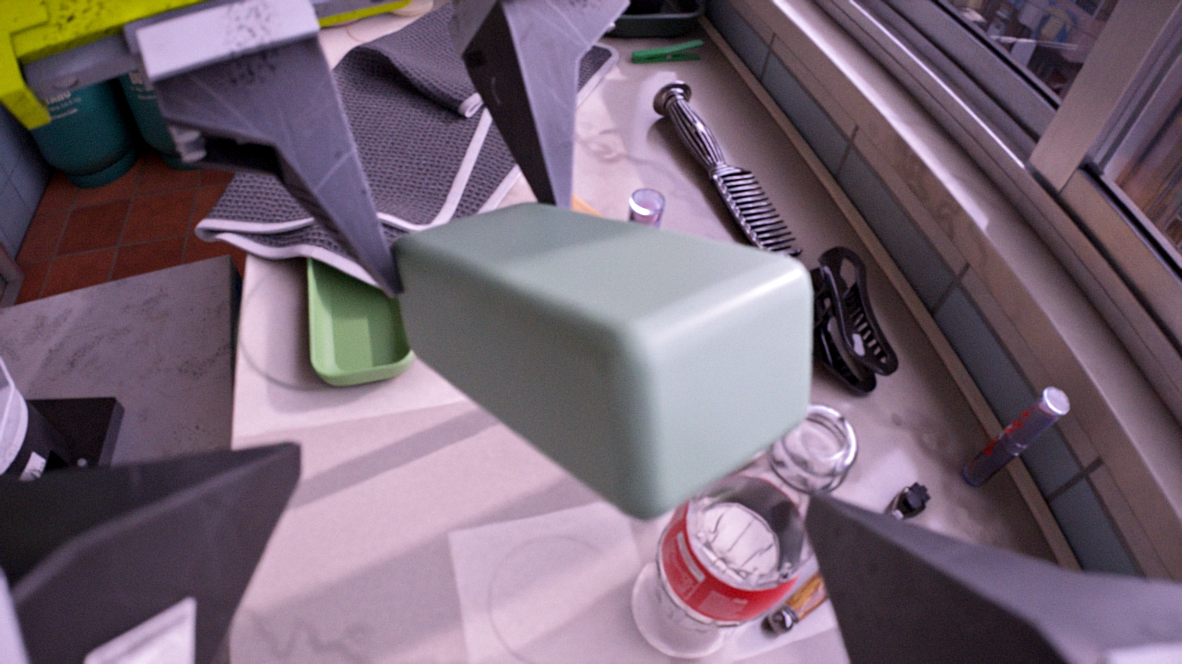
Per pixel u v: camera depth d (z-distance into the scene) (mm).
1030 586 57
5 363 470
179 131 127
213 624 68
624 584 307
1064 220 348
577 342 95
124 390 470
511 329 110
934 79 437
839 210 503
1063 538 327
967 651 57
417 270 141
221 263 564
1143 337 302
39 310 509
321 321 382
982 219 372
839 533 90
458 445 347
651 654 286
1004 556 68
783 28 536
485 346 122
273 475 86
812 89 533
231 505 73
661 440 93
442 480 334
